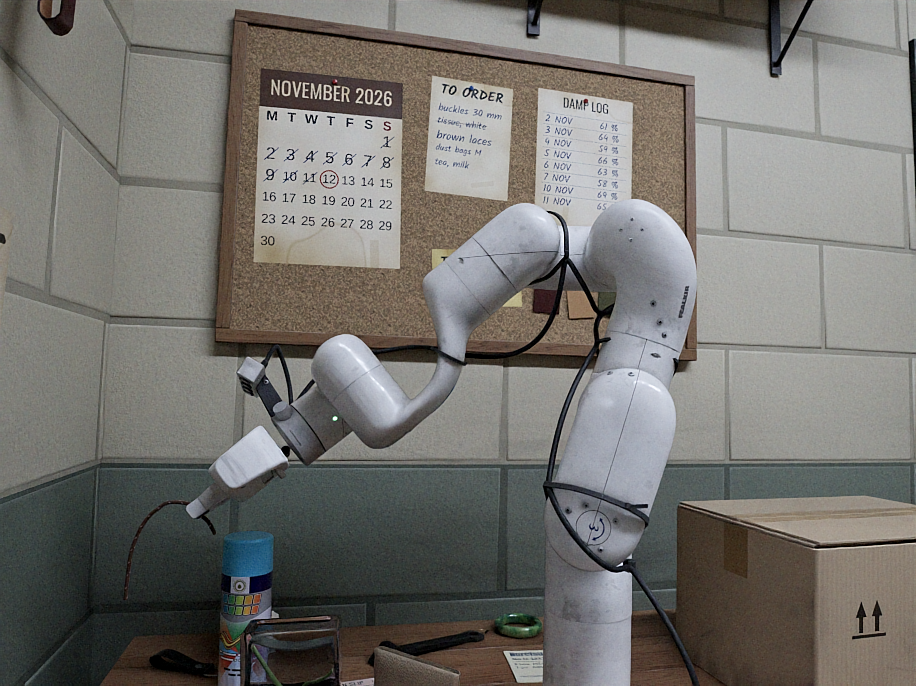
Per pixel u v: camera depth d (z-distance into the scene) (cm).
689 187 122.4
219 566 101.5
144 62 104.1
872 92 136.7
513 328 113.3
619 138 120.3
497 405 113.3
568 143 117.9
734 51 129.4
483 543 111.2
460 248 73.3
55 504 80.8
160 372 101.5
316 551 104.9
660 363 67.6
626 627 67.2
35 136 70.7
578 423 61.7
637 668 91.0
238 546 80.6
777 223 128.8
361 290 107.9
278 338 103.8
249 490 77.7
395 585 107.3
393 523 108.0
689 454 121.0
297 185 106.6
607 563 59.3
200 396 102.6
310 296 105.9
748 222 127.2
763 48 131.0
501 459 113.0
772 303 127.2
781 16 132.6
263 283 104.4
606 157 119.5
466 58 114.8
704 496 121.2
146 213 102.5
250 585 80.4
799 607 74.3
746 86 129.4
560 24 121.1
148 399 100.8
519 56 116.5
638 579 61.0
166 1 105.3
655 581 117.8
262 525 103.3
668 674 89.2
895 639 74.4
